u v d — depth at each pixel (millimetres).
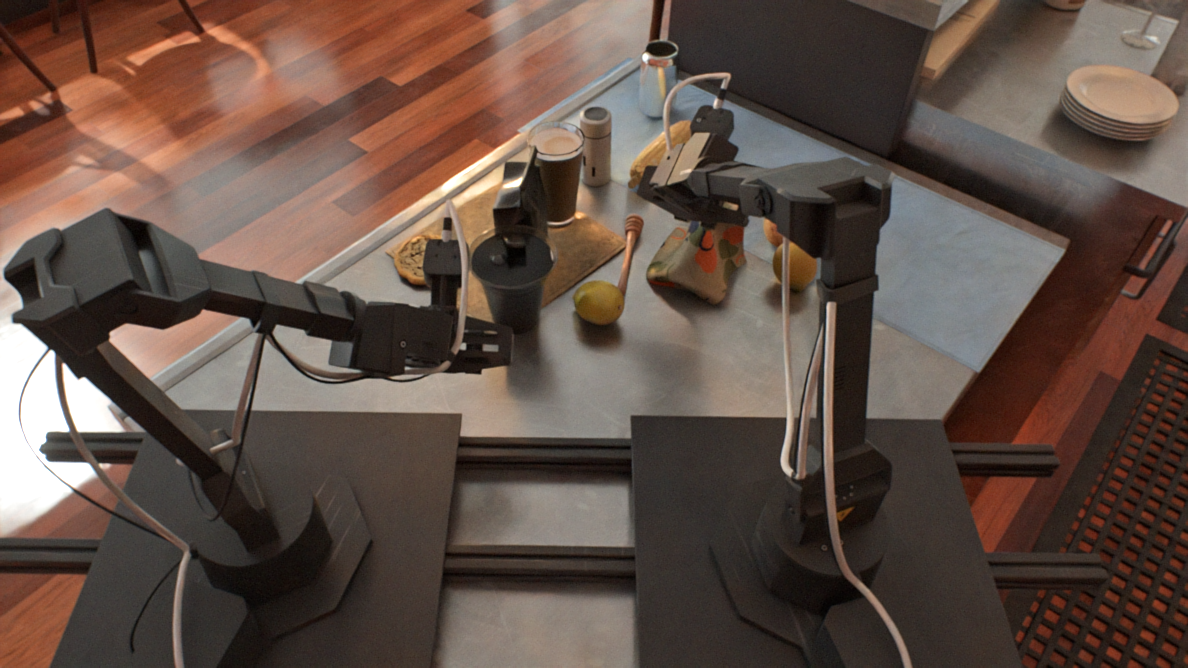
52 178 2747
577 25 3370
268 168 2779
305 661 885
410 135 2895
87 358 662
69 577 1847
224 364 1195
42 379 2206
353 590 936
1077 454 2048
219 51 3249
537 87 3084
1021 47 1549
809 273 1251
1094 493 1975
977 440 1769
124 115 2975
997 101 1436
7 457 2049
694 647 894
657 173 1039
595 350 1210
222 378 1178
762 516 918
